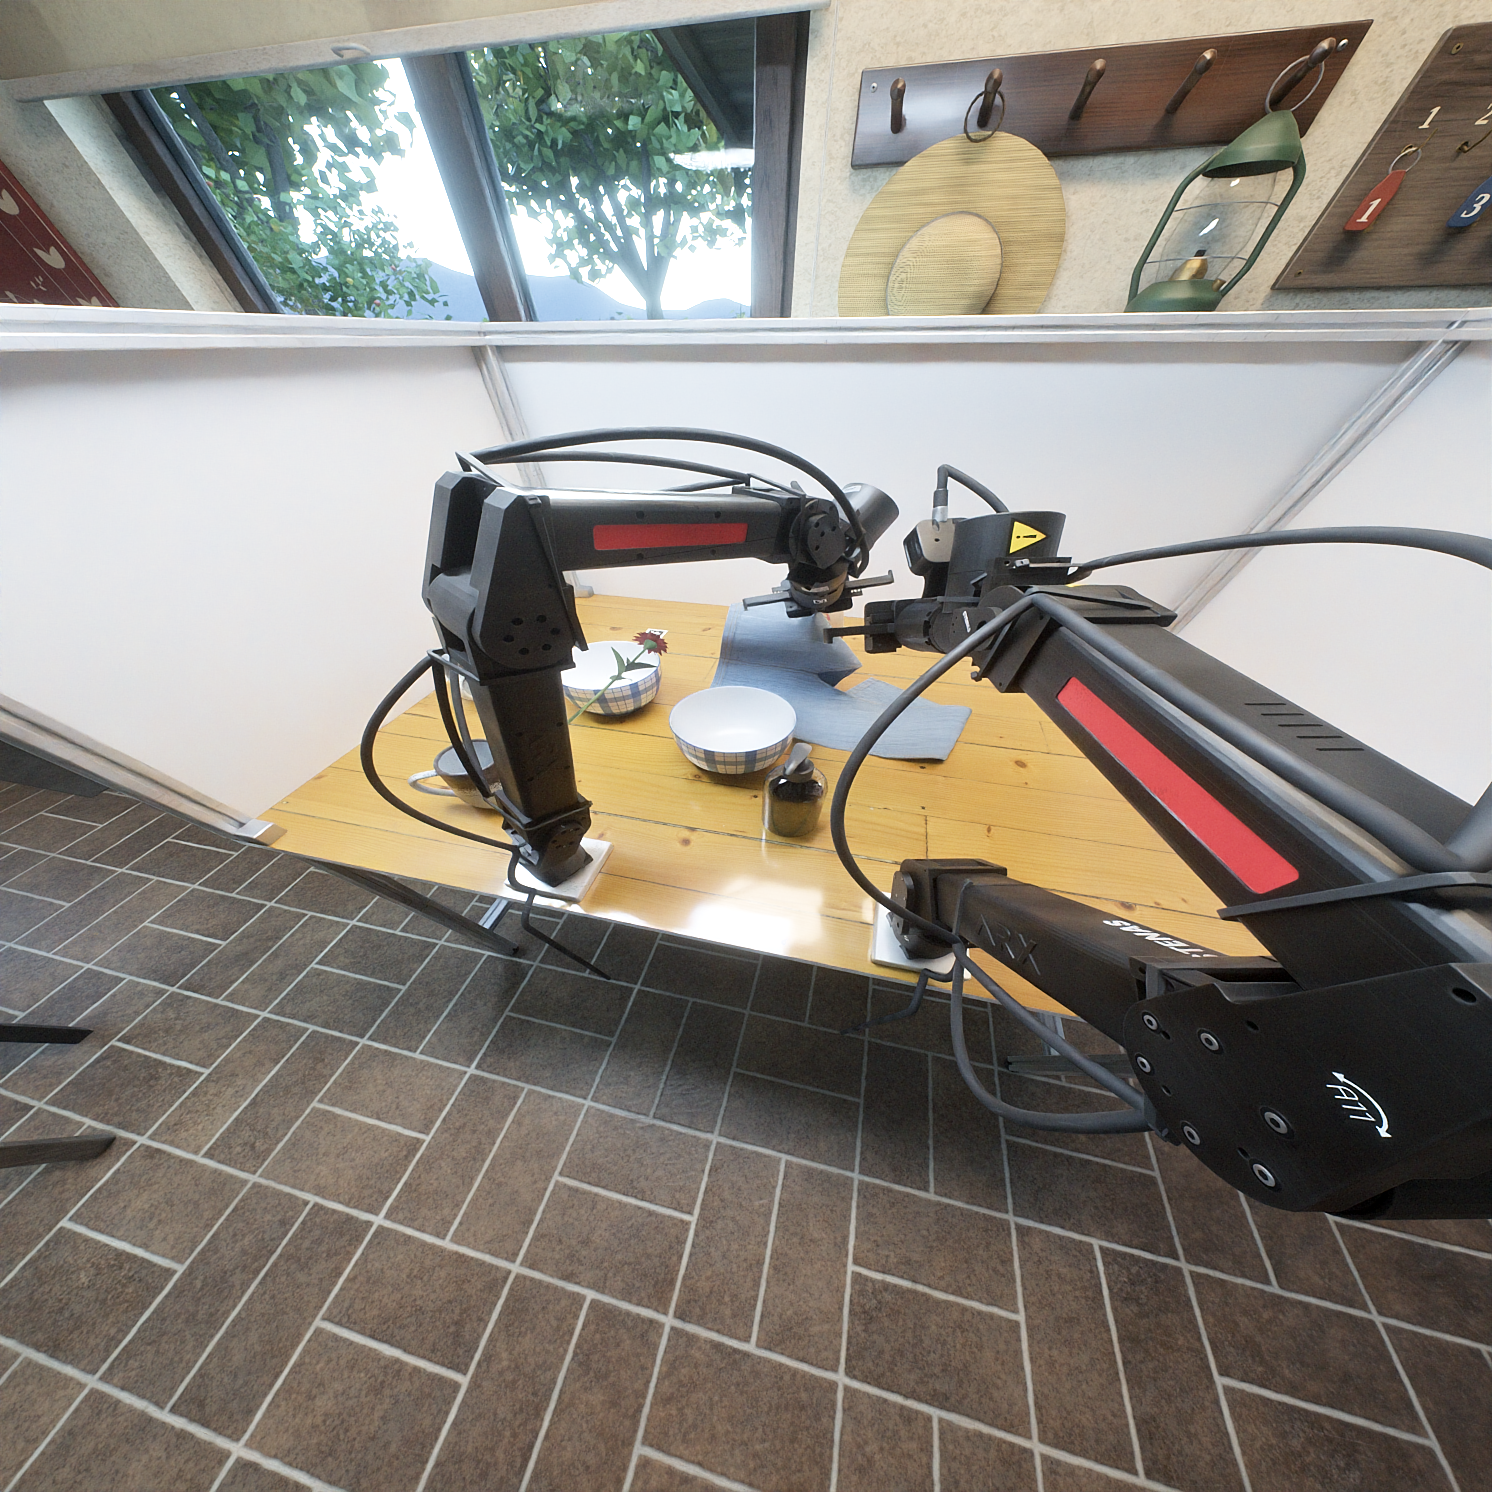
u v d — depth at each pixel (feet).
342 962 3.906
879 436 2.401
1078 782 2.090
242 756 1.856
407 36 2.357
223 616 1.698
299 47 2.455
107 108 3.094
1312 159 2.179
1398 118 2.030
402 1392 2.303
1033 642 0.760
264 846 1.854
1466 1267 2.597
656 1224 2.738
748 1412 2.256
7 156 3.127
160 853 4.753
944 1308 2.495
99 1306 2.514
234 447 1.619
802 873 1.740
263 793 1.959
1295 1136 0.372
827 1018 3.566
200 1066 3.348
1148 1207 2.782
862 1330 2.441
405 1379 2.332
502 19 2.261
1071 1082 3.252
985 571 0.956
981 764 2.182
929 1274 2.587
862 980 3.777
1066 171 2.341
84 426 1.312
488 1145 3.011
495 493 0.745
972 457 2.392
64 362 1.256
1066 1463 2.150
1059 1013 1.379
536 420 2.687
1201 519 2.408
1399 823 0.347
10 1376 2.345
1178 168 2.269
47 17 2.559
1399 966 0.351
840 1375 2.335
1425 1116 0.301
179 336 1.374
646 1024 3.541
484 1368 2.356
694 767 2.176
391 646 2.352
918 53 2.159
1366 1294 2.525
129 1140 3.038
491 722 1.099
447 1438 2.206
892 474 2.534
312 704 2.060
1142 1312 2.482
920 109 2.246
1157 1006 0.494
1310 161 2.184
